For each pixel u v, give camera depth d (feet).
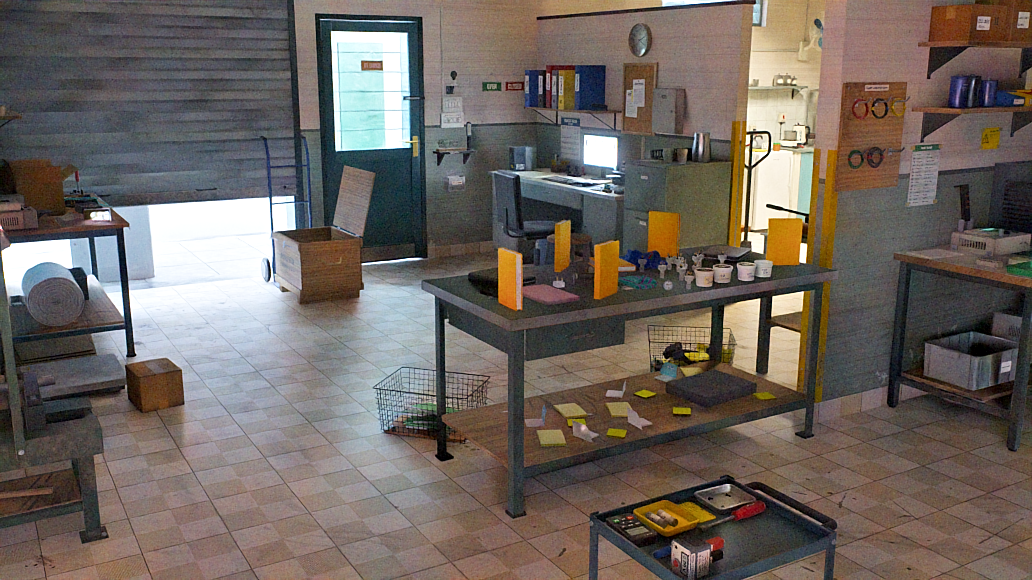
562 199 24.329
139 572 10.564
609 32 25.182
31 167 19.361
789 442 14.235
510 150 27.274
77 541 11.252
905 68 14.483
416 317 21.263
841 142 13.983
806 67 34.165
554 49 27.545
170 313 21.570
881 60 14.177
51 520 11.771
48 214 18.587
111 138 22.528
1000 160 16.162
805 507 7.784
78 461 11.094
